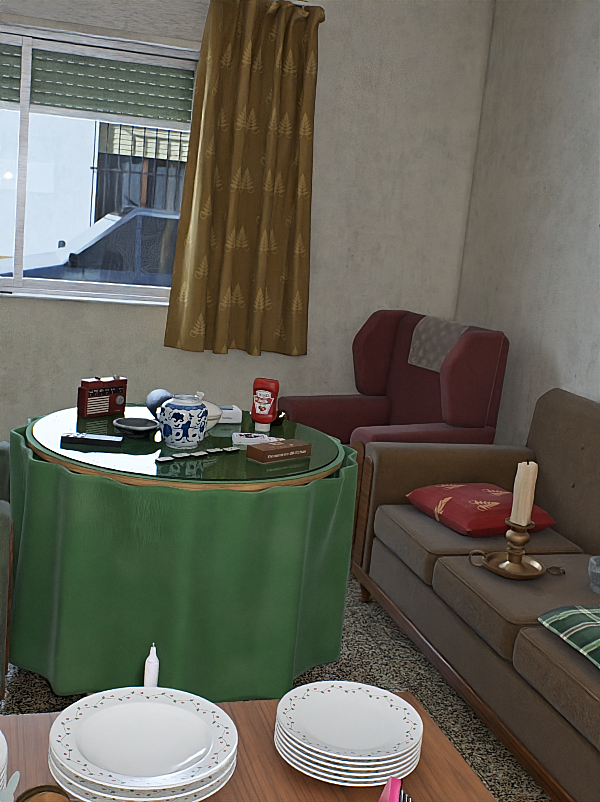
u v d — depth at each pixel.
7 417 4.311
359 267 4.638
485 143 4.591
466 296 4.722
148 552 2.518
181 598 2.484
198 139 4.215
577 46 3.875
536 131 4.152
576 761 2.292
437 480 3.610
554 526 3.546
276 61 4.131
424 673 3.182
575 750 2.297
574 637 2.414
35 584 2.657
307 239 4.406
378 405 4.498
